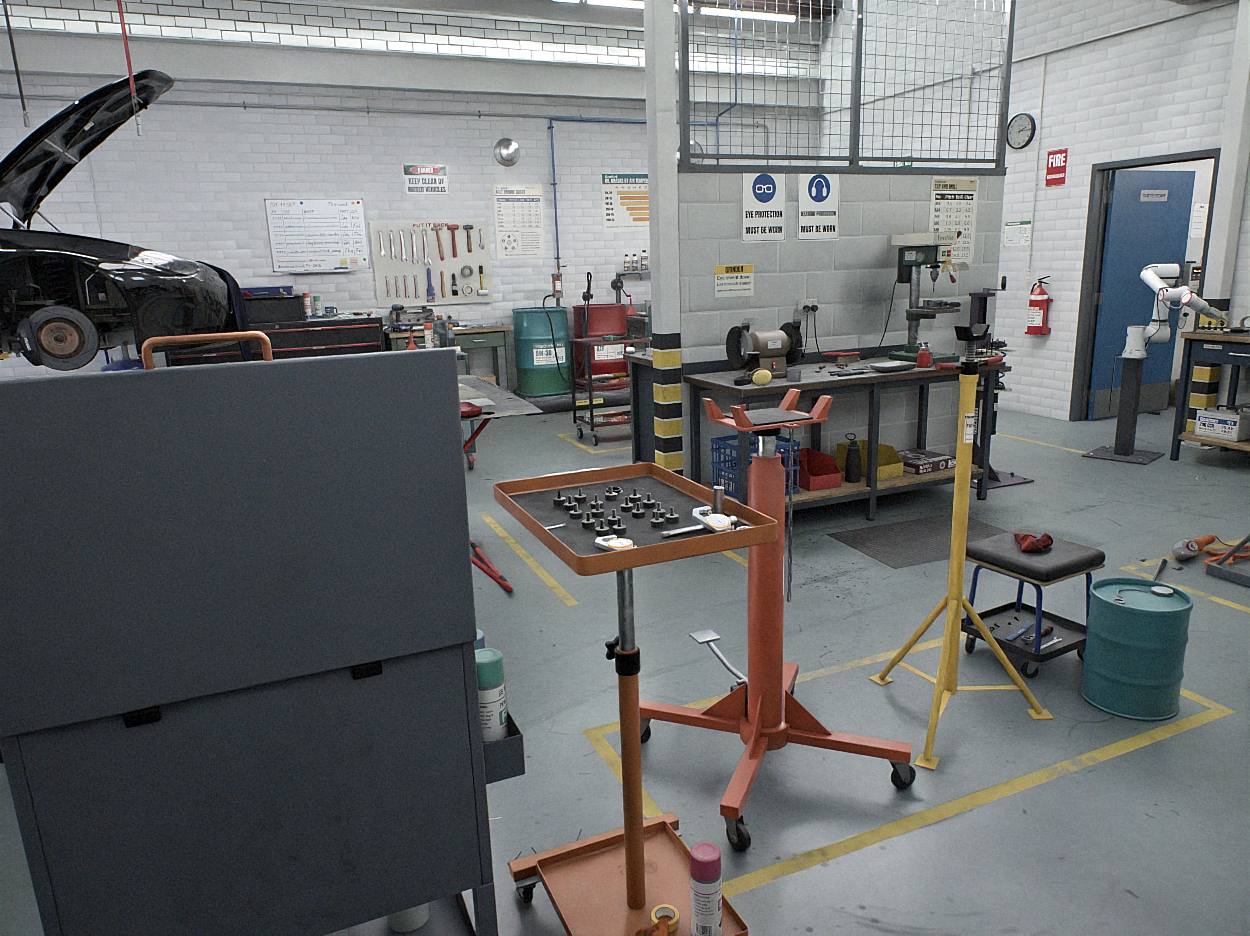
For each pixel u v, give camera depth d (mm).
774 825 2330
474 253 8871
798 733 2516
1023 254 7759
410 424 1225
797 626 3569
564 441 7399
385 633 1285
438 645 1324
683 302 4854
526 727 2864
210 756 1244
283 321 7764
